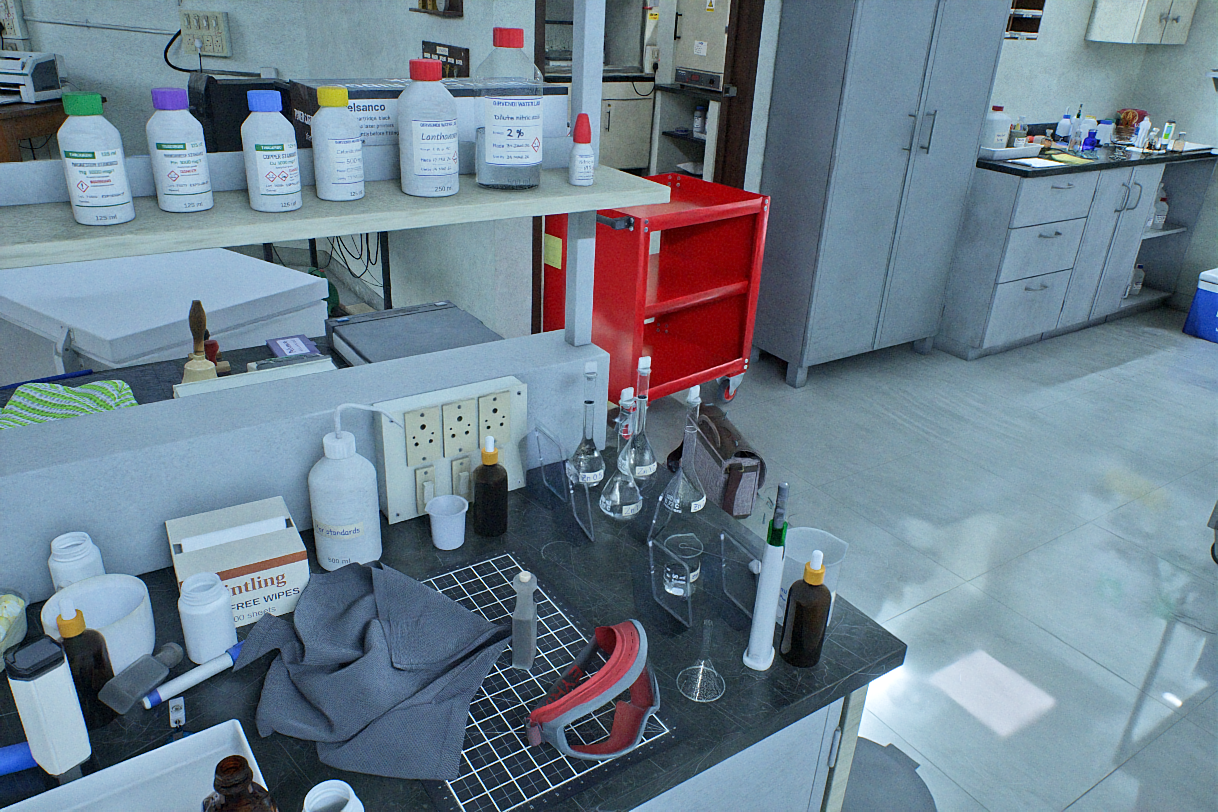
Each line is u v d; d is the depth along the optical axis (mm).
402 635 926
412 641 918
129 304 1831
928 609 2404
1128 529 2832
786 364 3973
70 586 864
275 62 4510
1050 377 3987
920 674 2168
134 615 835
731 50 3459
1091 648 2289
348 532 1006
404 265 3896
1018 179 3726
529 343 1294
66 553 906
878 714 2039
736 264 3429
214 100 3443
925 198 3693
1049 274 4113
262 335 1943
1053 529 2810
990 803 1825
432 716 809
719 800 934
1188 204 4800
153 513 990
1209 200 4772
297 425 1046
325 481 982
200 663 882
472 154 1098
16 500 906
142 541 996
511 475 1207
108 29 4560
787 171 3516
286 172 868
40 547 937
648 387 3288
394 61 3526
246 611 937
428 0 3025
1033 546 2714
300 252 4922
